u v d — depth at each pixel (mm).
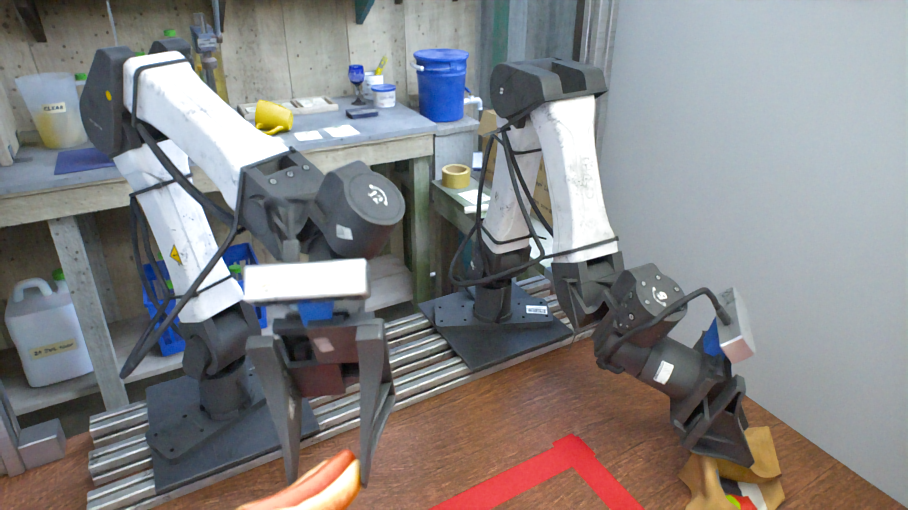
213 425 750
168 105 581
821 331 748
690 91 851
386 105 2245
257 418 775
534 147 775
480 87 4460
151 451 728
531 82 671
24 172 1607
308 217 518
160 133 674
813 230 731
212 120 569
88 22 1920
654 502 706
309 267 426
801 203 738
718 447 658
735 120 796
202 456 719
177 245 673
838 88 673
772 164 762
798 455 771
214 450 728
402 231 2793
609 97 997
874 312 687
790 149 737
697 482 700
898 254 654
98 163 1663
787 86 724
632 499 709
